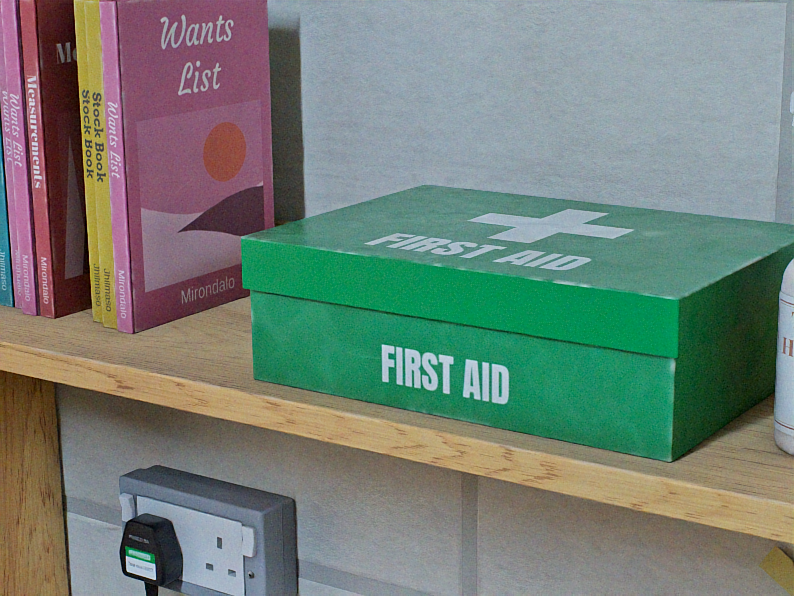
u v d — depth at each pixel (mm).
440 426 866
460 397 870
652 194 1031
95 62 1021
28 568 1377
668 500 789
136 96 1024
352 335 902
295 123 1179
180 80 1056
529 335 837
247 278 933
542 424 844
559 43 1046
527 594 1150
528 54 1060
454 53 1092
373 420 881
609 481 805
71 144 1080
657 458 810
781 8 959
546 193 1075
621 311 801
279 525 1238
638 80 1020
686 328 793
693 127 1006
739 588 1055
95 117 1031
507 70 1072
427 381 880
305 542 1260
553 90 1055
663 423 804
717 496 773
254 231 1138
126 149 1023
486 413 863
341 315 904
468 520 1168
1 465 1336
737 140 992
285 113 1183
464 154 1104
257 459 1269
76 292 1102
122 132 1018
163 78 1042
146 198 1043
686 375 808
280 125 1187
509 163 1086
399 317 882
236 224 1121
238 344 1024
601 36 1028
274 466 1261
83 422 1372
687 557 1071
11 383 1334
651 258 863
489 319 846
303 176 1185
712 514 777
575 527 1116
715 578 1063
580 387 827
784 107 971
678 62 1003
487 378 858
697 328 804
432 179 1123
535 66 1059
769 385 905
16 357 1033
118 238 1038
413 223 958
